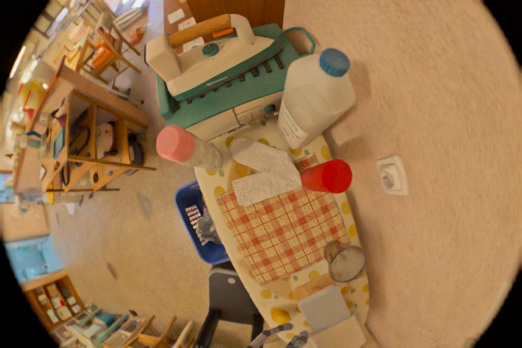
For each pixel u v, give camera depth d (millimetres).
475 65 50
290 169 444
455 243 133
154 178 1333
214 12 316
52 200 775
